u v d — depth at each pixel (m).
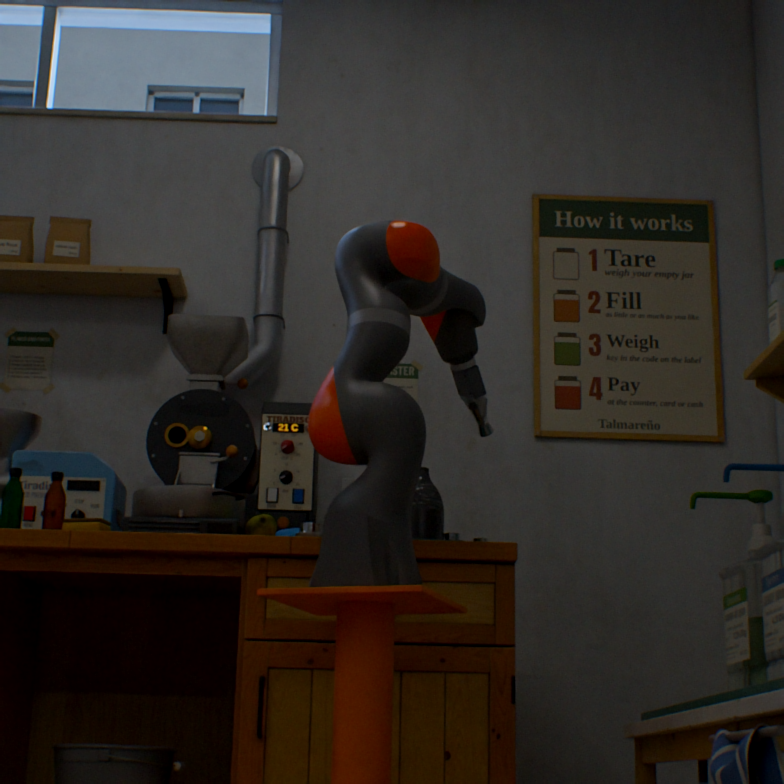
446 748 2.926
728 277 3.963
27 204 3.954
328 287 3.914
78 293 3.866
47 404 3.793
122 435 3.776
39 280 3.772
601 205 4.002
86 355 3.835
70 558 3.026
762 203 4.031
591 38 4.163
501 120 4.077
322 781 2.899
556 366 3.862
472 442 3.803
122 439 3.773
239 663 2.974
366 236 2.958
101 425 3.782
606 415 3.827
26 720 3.499
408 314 2.902
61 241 3.777
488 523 3.742
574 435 3.806
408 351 3.869
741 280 3.962
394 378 3.845
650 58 4.151
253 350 3.740
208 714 3.568
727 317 3.929
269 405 3.455
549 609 3.684
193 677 3.592
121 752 3.016
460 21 4.164
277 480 3.363
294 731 2.925
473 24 4.162
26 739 3.505
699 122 4.097
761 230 4.007
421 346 3.875
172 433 3.477
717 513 3.771
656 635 3.674
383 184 4.007
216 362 3.458
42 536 2.991
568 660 3.648
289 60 4.108
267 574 3.009
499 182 4.021
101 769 3.004
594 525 3.751
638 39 4.167
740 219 4.015
